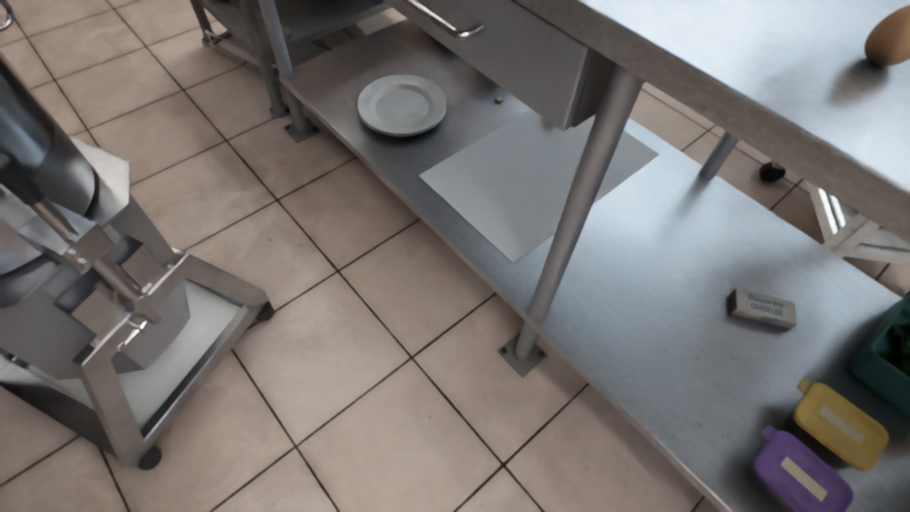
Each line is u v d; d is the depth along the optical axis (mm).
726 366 1029
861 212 422
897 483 912
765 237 1220
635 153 1366
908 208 393
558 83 615
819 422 906
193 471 1088
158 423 1060
